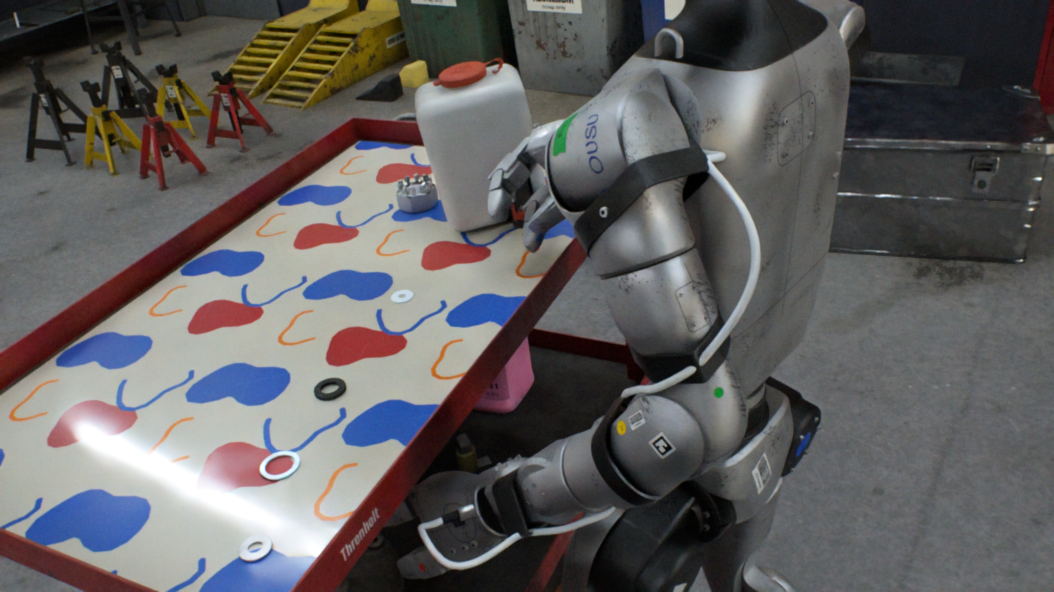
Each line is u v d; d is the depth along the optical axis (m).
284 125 3.836
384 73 4.303
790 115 0.607
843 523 1.674
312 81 4.319
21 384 0.884
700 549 0.802
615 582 0.794
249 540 0.670
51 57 5.280
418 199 1.105
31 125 3.740
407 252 1.030
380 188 1.189
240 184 3.343
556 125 0.902
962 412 1.893
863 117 2.400
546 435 1.248
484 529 0.729
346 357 0.864
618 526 0.800
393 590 0.983
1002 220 2.297
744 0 0.590
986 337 2.099
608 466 0.600
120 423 0.813
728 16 0.591
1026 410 1.876
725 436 0.562
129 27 5.025
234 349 0.897
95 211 3.277
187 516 0.702
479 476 0.744
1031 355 2.026
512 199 0.924
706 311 0.557
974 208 2.296
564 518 0.672
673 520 0.794
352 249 1.051
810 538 1.653
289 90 4.229
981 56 3.272
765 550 1.641
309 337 0.901
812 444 1.861
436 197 1.131
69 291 2.774
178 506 0.712
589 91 3.723
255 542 0.668
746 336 0.681
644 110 0.539
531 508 0.693
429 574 0.823
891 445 1.833
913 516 1.670
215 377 0.859
